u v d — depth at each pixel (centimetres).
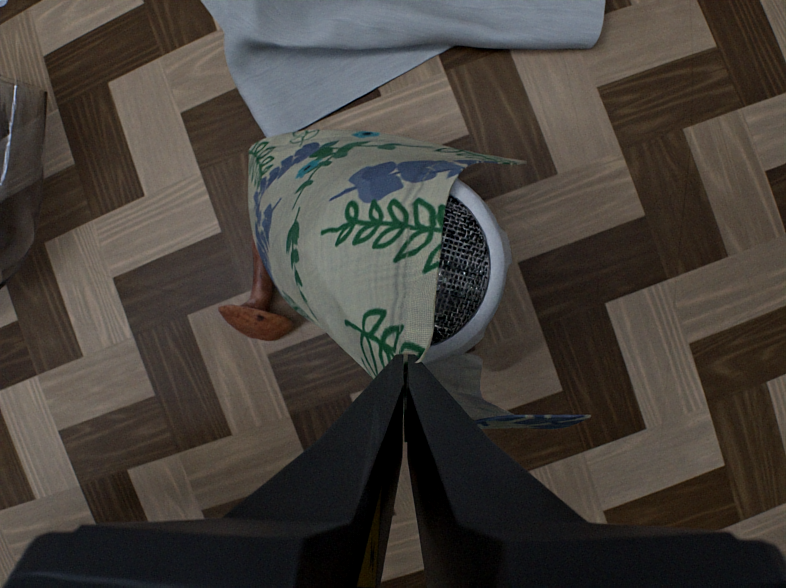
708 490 28.6
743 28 27.1
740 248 27.8
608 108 28.0
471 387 26.8
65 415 31.7
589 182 28.3
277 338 28.9
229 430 30.8
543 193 28.6
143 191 30.5
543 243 28.7
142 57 30.1
